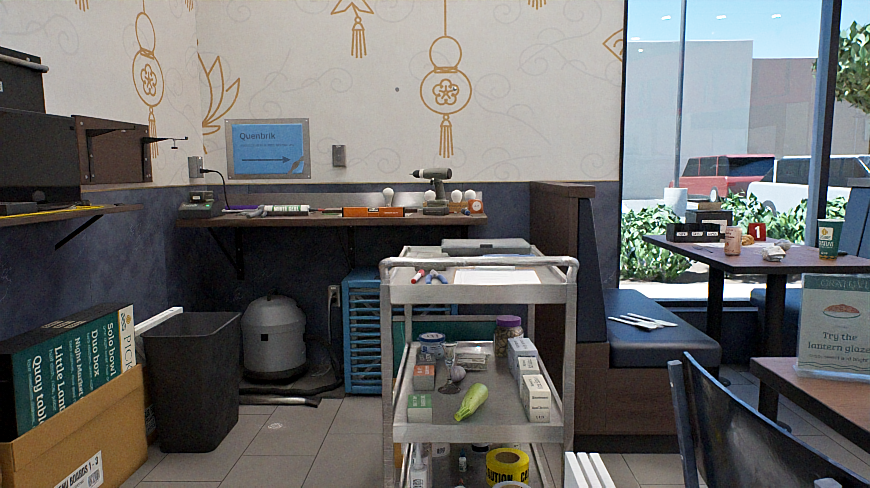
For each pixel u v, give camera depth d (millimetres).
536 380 1558
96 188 2370
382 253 3437
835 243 2388
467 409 1516
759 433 696
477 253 1869
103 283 2393
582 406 2350
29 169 1877
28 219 1594
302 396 3033
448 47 3290
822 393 991
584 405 2349
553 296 1393
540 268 1720
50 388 1811
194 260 3238
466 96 3323
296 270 3461
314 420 2740
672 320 2659
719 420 804
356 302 2944
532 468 1960
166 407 2391
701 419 886
